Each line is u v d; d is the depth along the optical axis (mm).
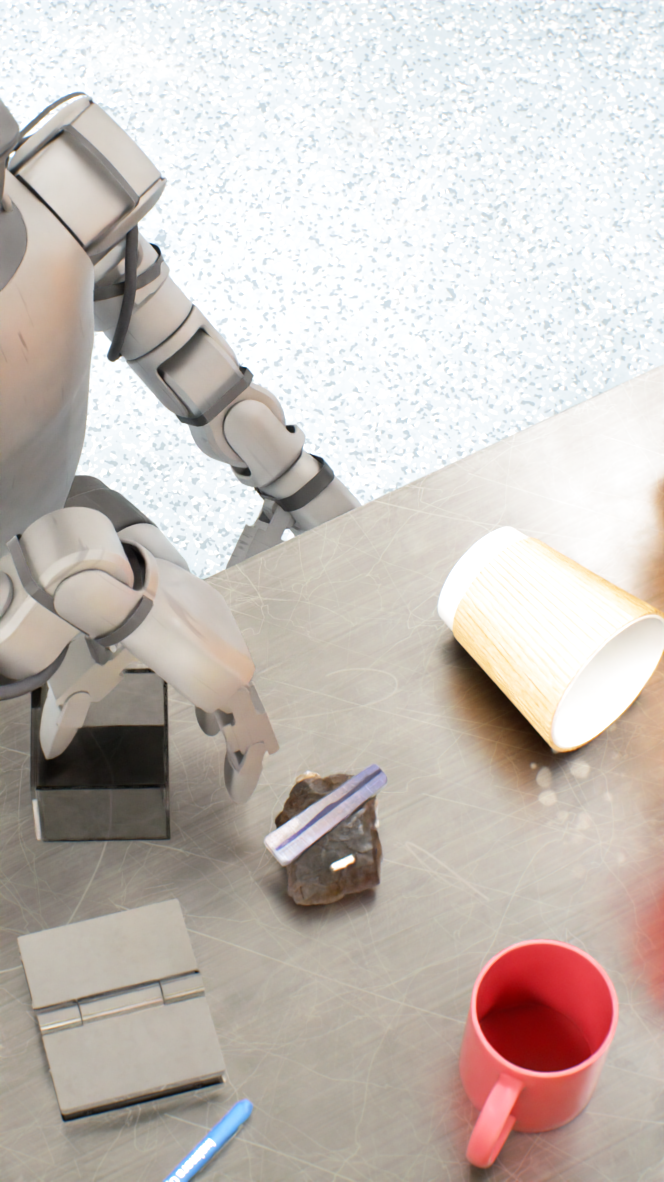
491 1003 1781
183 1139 1765
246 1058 1789
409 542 1959
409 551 1956
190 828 1862
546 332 3107
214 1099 1777
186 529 2998
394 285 3137
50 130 1842
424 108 3248
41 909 1837
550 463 1987
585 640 1811
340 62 3280
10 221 1805
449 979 1812
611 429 1999
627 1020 1798
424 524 1965
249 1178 1753
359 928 1829
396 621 1931
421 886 1842
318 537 1961
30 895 1841
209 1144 1753
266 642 1924
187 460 3036
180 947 1792
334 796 1828
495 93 3258
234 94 3260
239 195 3194
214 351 2085
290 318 3118
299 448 2113
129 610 1695
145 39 3297
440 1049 1790
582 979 1740
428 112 3246
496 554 1867
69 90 3264
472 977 1812
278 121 3241
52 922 1832
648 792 1871
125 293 2045
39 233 1810
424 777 1877
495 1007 1792
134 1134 1766
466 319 3116
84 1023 1767
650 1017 1798
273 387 3078
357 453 3039
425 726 1894
